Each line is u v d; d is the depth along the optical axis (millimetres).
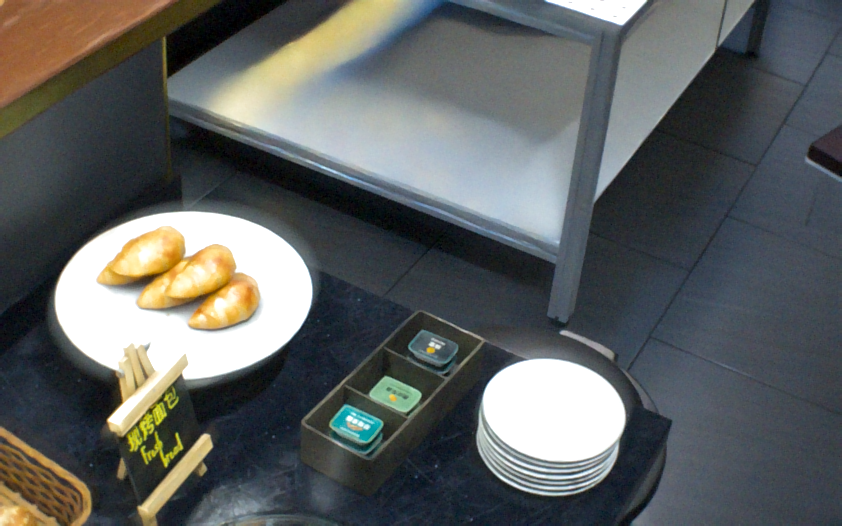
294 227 3211
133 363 1205
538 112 3280
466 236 3229
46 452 1347
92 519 1278
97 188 1560
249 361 1338
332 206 3293
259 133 3134
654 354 2917
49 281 1498
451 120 3216
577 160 2691
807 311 3083
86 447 1358
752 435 2722
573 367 1418
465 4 2625
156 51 1565
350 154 3060
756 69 4087
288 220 3233
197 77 3308
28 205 1447
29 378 1436
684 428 2728
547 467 1318
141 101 1577
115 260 1390
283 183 3361
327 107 3226
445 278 3088
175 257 1396
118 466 1341
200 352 1348
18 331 1476
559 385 1401
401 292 3034
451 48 3525
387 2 3729
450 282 3077
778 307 3088
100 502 1298
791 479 2620
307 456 1355
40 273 1496
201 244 1497
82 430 1378
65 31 1032
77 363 1463
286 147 3111
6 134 958
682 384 2841
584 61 3523
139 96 1569
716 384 2848
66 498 1252
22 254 1470
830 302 3119
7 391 1416
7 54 996
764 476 2624
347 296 1597
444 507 1331
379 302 1592
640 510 1868
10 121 953
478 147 3124
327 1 3710
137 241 1431
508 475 1343
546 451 1313
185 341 1360
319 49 3469
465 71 3425
